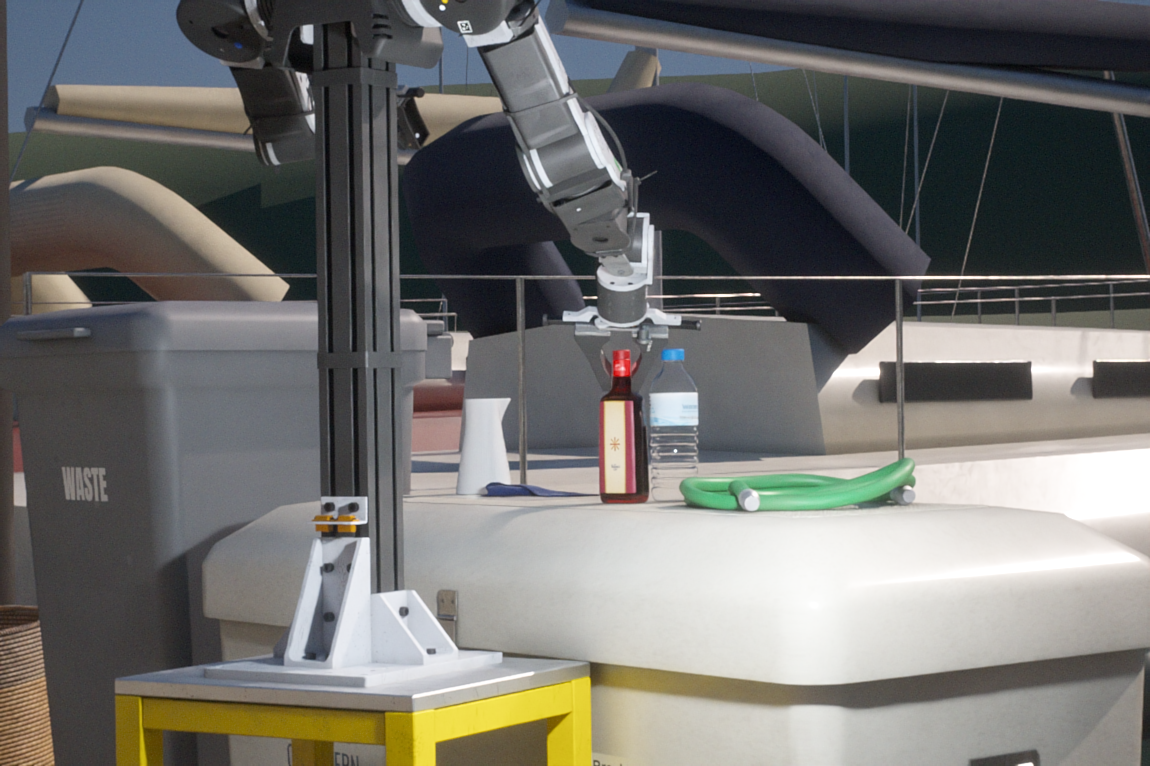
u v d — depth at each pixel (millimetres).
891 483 2627
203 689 2415
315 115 2523
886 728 2379
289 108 2701
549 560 2635
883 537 2435
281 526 3094
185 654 3350
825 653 2314
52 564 3583
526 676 2451
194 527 3350
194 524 3350
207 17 2575
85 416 3466
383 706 2304
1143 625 2592
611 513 2691
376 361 2502
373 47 2454
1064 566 2532
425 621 2520
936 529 2489
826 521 2462
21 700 4358
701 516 2581
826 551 2382
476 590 2703
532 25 2479
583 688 2544
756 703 2382
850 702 2347
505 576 2672
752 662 2358
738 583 2389
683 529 2533
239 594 3091
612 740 2556
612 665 2549
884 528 2450
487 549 2735
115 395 3393
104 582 3463
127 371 3326
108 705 3484
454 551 2775
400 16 2475
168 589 3342
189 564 3347
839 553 2381
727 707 2414
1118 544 2619
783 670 2327
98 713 3510
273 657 2552
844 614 2321
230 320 3361
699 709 2447
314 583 2500
